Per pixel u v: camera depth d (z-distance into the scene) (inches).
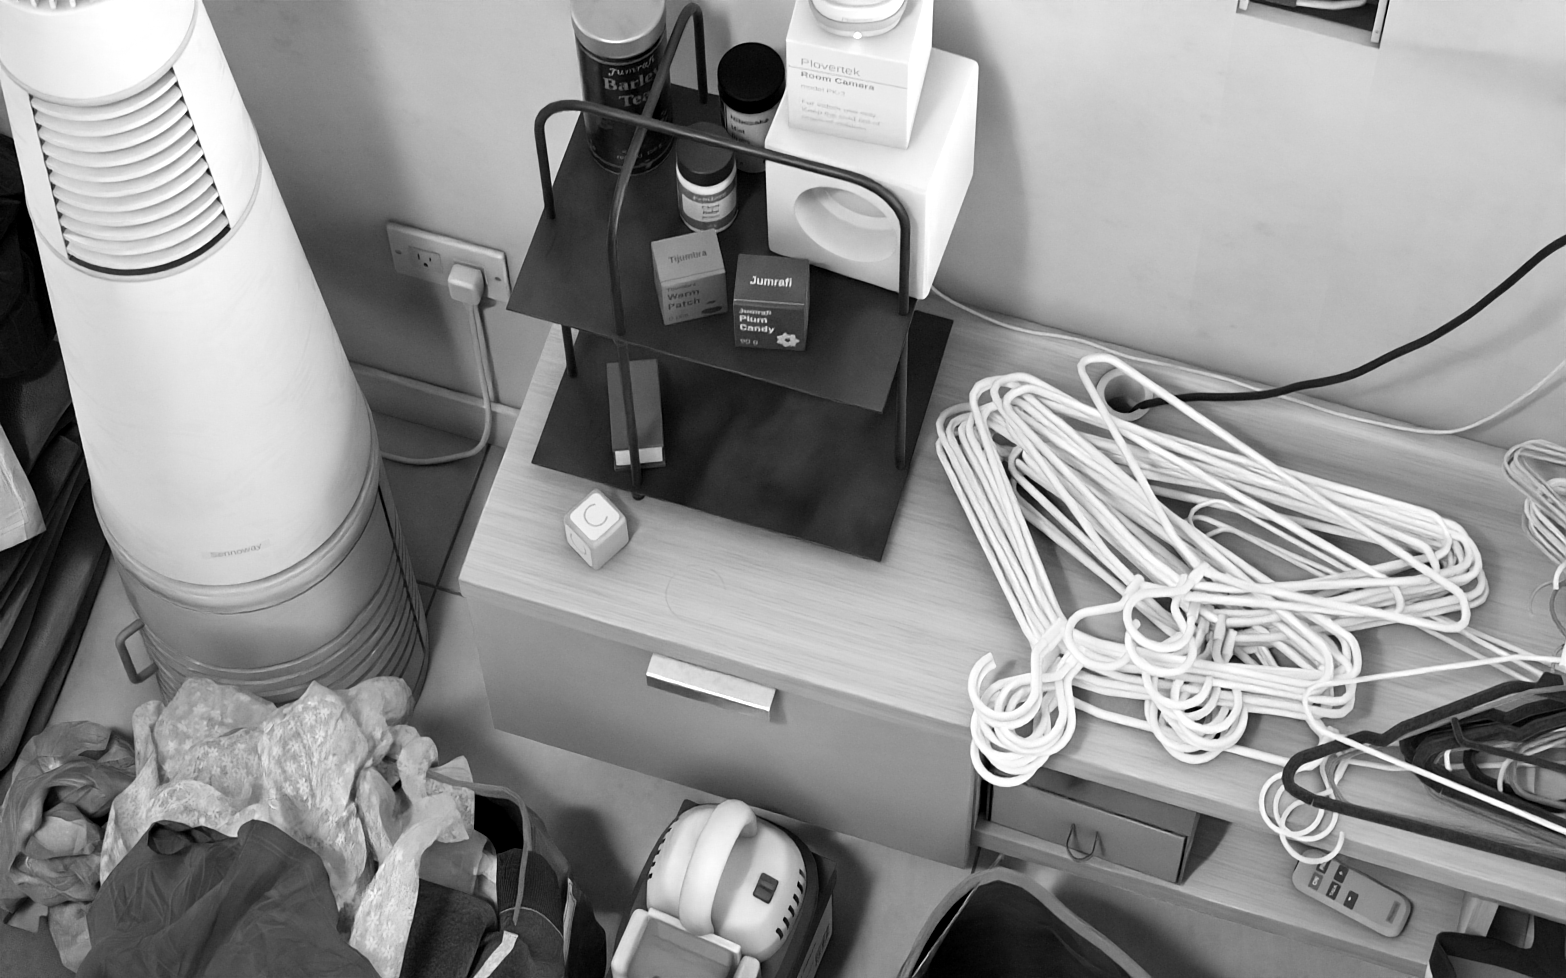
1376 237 99.02
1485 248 97.74
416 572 125.09
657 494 105.22
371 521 111.51
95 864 114.77
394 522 115.16
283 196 117.82
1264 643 102.12
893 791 107.92
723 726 107.99
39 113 90.37
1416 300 101.01
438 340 122.91
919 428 106.15
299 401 103.38
